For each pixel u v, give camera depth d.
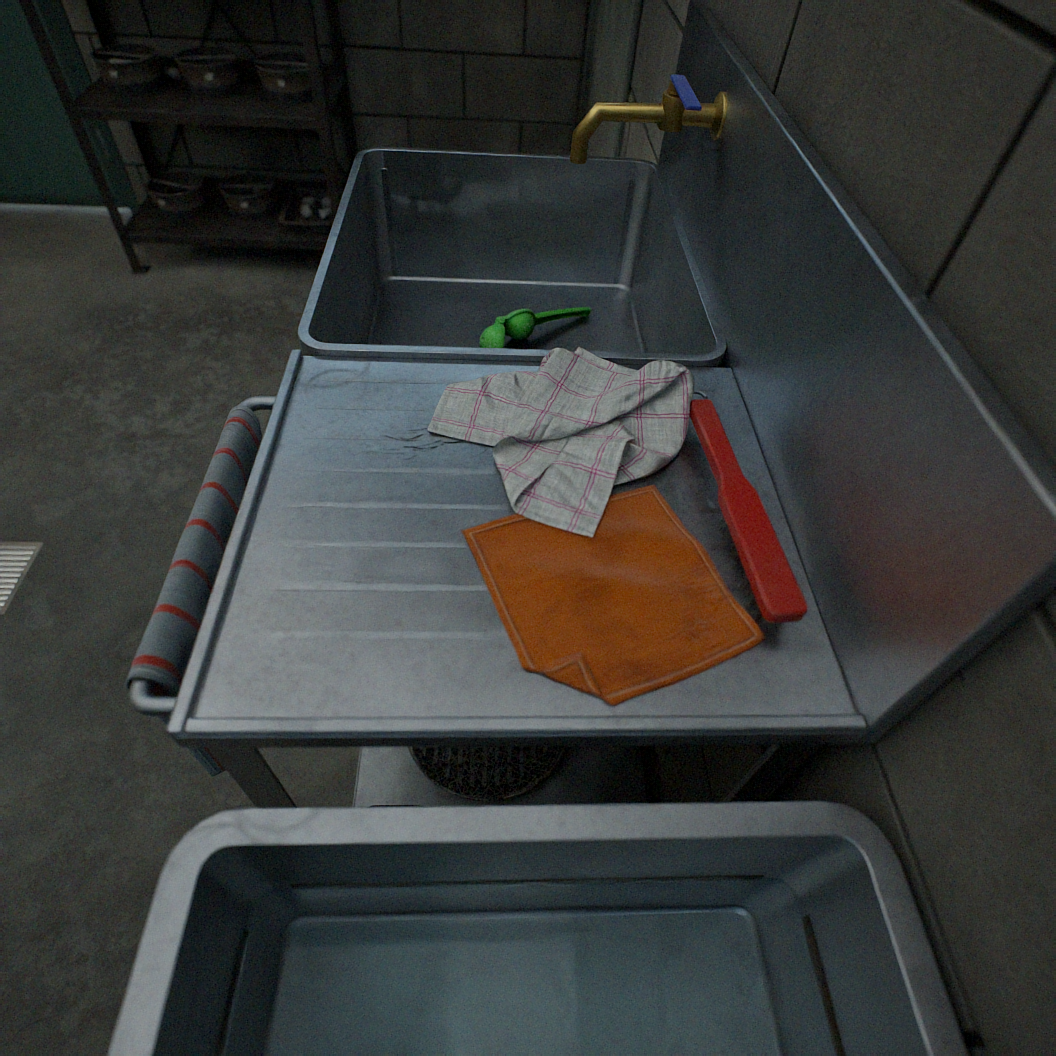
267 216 2.341
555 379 0.694
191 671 0.484
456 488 0.625
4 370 1.957
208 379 1.981
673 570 0.576
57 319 2.130
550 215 1.180
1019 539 0.350
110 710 1.320
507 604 0.544
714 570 0.577
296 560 0.562
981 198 0.413
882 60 0.514
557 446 0.659
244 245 2.261
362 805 1.060
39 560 1.537
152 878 1.136
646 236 1.152
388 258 1.230
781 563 0.543
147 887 1.127
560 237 1.211
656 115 0.810
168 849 1.166
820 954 0.527
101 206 2.547
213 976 0.463
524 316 1.110
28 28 2.131
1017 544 0.352
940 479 0.413
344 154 2.422
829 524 0.546
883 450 0.473
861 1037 0.468
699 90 0.904
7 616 1.440
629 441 0.666
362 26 2.128
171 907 0.423
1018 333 0.379
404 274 1.258
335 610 0.533
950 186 0.436
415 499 0.613
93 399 1.898
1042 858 0.357
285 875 0.517
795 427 0.609
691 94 0.751
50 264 2.332
